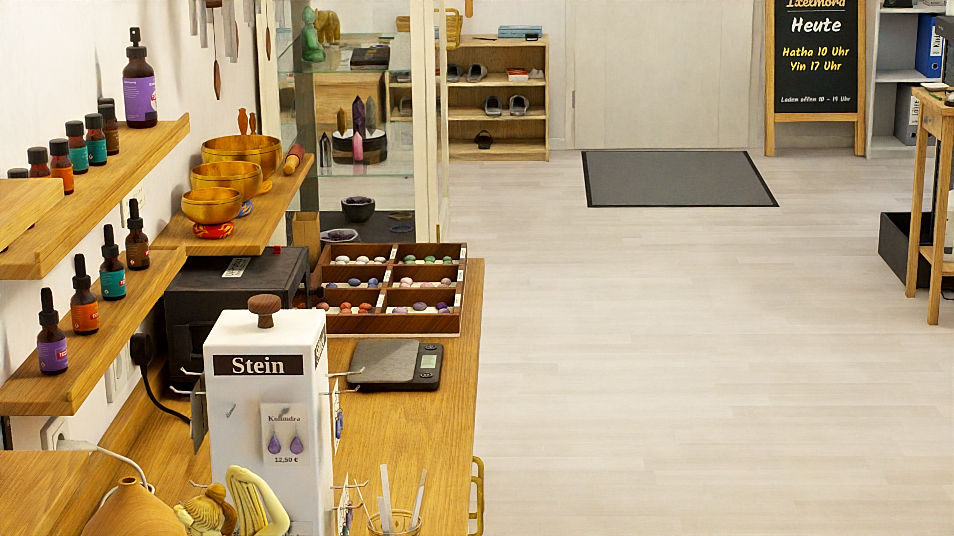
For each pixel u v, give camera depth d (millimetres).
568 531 3900
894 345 5204
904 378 4904
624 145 8224
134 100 2141
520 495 4108
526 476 4225
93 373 1779
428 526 1975
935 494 4080
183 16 2718
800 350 5169
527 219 6865
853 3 7908
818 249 6338
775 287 5847
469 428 2285
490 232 6663
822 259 6198
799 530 3888
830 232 6587
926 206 6988
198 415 1545
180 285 2385
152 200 2479
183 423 2319
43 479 1331
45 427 1898
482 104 8071
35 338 1874
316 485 1528
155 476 2136
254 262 2501
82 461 1369
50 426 1902
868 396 4760
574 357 5134
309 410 1504
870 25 7820
